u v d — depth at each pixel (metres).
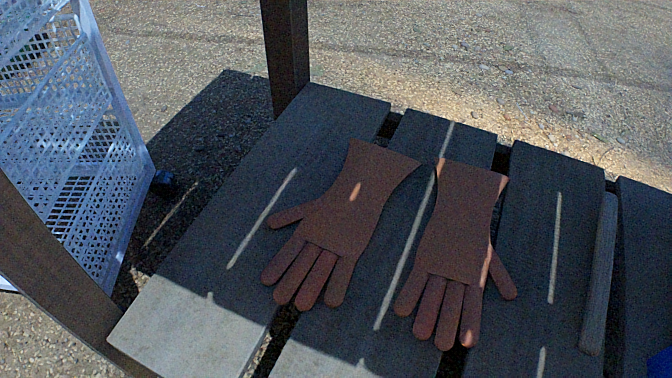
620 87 1.140
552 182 0.611
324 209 0.555
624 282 0.496
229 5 1.422
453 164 0.614
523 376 0.416
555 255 0.522
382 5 1.425
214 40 1.244
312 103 0.727
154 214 0.786
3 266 0.287
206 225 0.547
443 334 0.440
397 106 1.023
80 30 0.506
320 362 0.429
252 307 0.471
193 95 1.047
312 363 0.428
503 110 1.024
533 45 1.275
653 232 0.546
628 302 0.471
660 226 0.554
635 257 0.517
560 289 0.488
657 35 1.449
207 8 1.409
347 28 1.296
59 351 0.588
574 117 1.015
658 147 0.957
